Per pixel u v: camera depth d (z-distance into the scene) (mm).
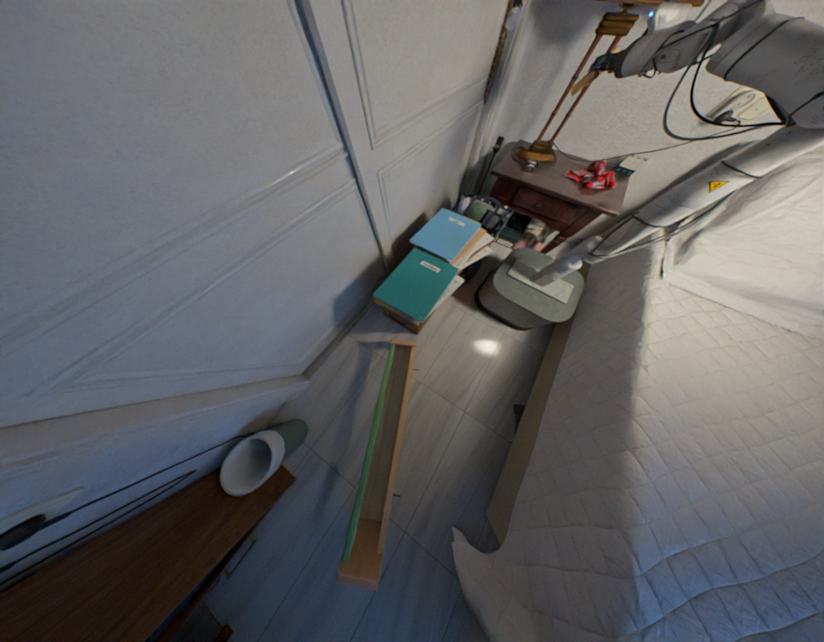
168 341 370
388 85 410
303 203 437
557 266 756
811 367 537
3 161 173
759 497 405
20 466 249
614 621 325
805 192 529
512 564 507
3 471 239
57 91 175
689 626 325
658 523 381
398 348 1009
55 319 242
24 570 325
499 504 669
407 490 771
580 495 468
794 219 543
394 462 702
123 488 386
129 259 265
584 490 466
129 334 311
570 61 770
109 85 192
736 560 362
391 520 730
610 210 783
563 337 921
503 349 1048
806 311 582
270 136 319
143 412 380
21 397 260
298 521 722
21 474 255
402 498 760
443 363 1005
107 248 248
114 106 199
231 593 640
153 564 412
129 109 207
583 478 481
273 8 247
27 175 184
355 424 870
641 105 769
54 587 336
